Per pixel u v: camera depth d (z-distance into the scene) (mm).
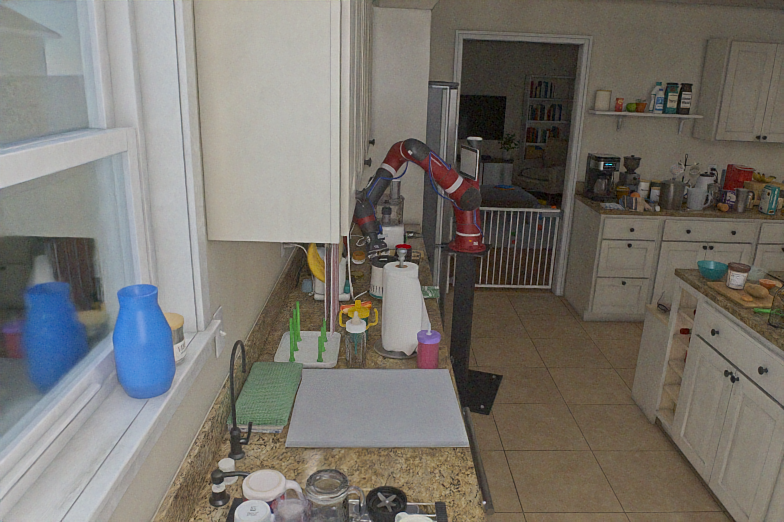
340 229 1394
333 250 1555
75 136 954
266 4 1219
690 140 4786
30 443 809
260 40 1240
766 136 4431
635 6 4467
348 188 1364
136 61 1122
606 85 4644
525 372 3793
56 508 764
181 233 1239
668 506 2600
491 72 9445
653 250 4375
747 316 2371
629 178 4653
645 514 2549
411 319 1887
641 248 4377
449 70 4593
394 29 3363
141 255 1188
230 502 1254
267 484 1154
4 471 749
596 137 4768
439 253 3829
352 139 1492
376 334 2107
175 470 1182
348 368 1856
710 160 4839
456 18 4477
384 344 1954
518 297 5104
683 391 2823
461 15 4471
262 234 1370
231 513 1211
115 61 1104
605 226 4313
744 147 4810
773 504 2157
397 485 1327
